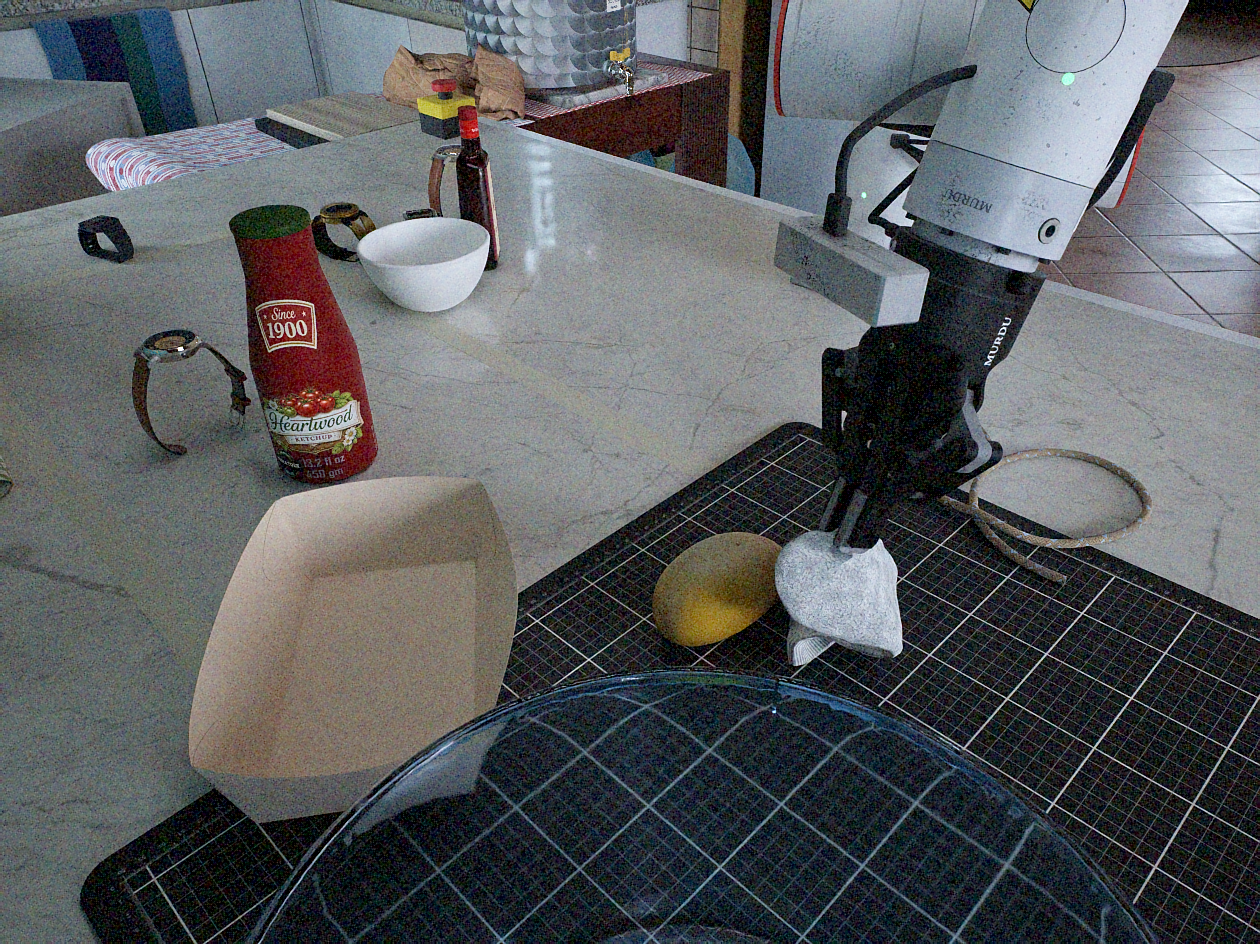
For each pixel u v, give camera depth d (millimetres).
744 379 886
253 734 536
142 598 658
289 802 485
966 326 454
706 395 864
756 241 1164
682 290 1053
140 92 2810
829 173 2643
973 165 432
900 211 957
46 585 672
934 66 515
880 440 499
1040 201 429
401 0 2613
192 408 867
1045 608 624
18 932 466
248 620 581
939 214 445
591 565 670
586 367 913
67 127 2094
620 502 734
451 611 635
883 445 497
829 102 551
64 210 1307
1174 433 793
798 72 541
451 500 665
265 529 631
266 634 590
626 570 664
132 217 1281
